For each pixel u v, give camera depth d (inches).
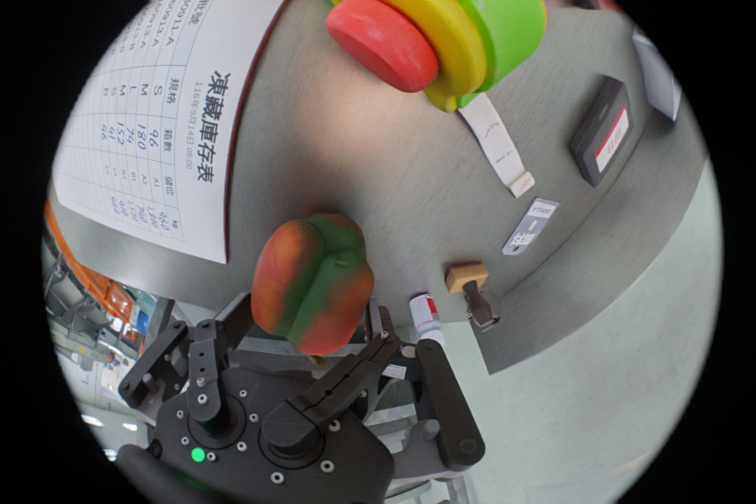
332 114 3.17
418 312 8.44
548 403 7.33
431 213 5.52
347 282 3.37
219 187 3.42
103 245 2.65
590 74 2.02
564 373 7.25
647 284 3.78
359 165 4.11
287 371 2.44
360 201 4.82
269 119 2.91
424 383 2.50
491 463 8.38
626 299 4.93
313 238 3.23
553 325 8.36
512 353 10.35
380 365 2.72
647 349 2.83
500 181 4.99
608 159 3.67
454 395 2.15
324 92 2.81
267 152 3.40
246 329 4.07
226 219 4.17
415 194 4.95
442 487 10.56
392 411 12.74
